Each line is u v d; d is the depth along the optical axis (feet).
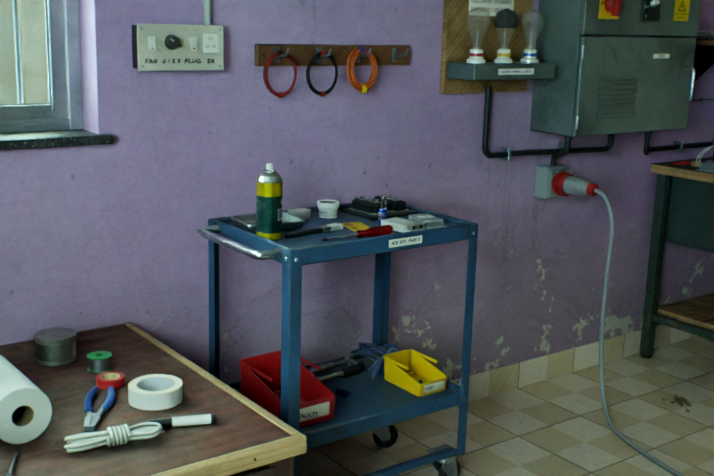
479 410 10.928
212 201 8.607
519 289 11.325
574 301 11.989
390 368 8.996
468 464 9.593
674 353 13.028
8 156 7.446
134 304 8.345
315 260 7.483
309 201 9.248
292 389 7.583
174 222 8.420
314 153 9.171
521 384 11.651
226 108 8.506
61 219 7.800
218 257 8.482
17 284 7.689
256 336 9.188
